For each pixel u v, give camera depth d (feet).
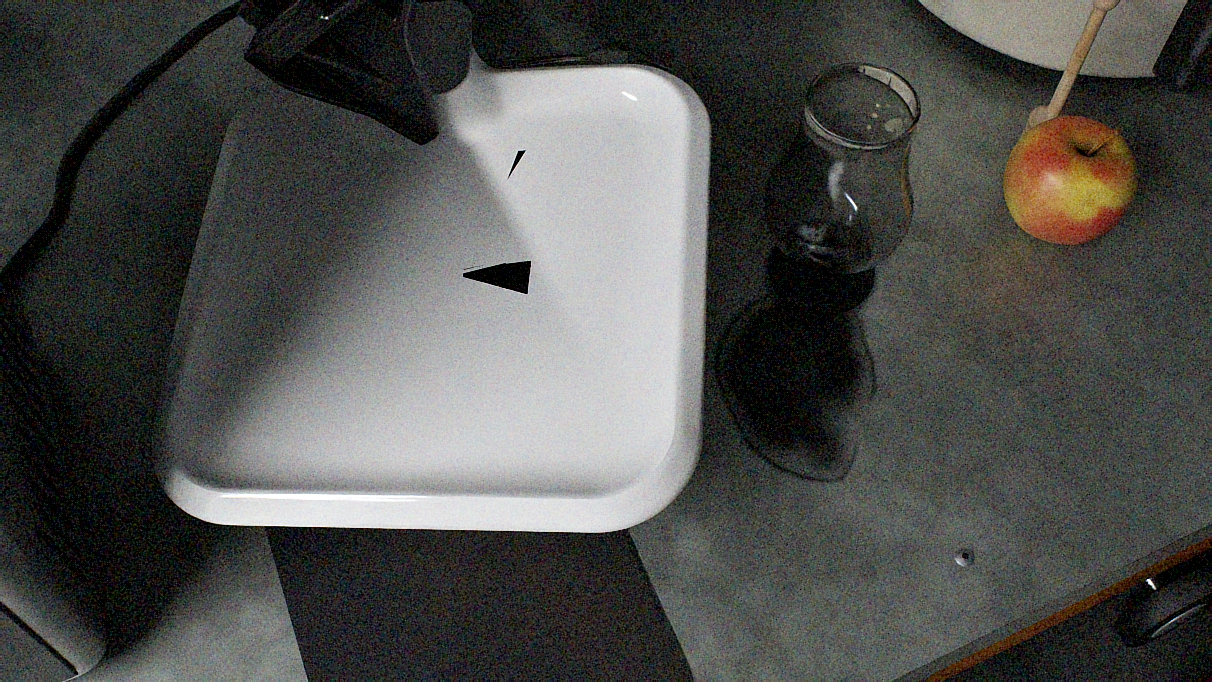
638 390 1.504
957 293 1.891
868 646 1.580
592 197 1.667
